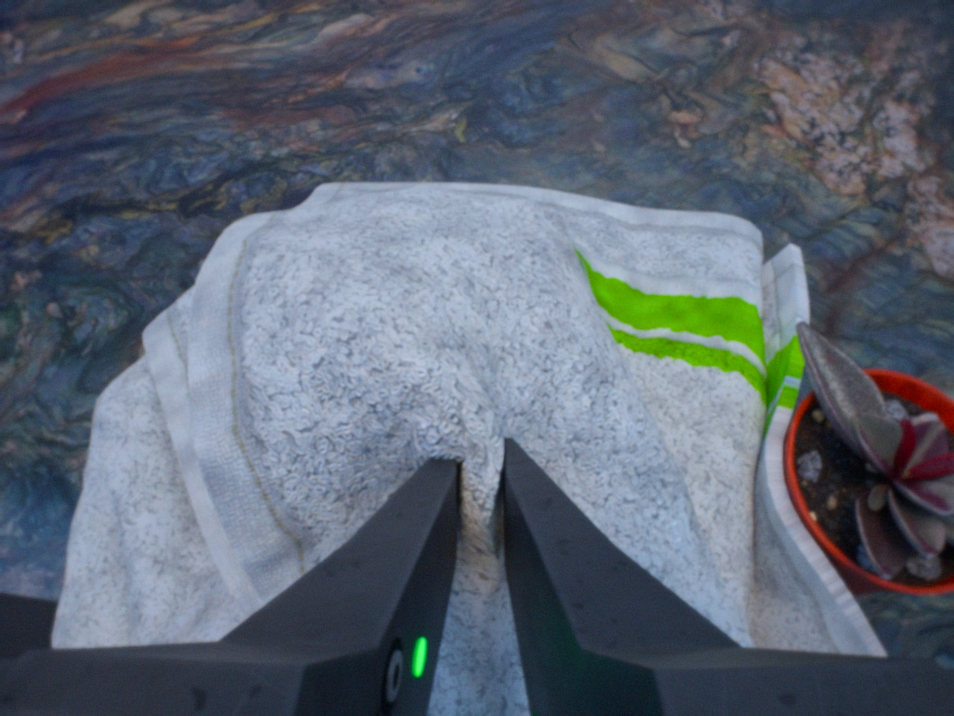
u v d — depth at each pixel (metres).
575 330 0.134
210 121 0.280
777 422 0.172
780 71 0.301
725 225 0.234
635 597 0.078
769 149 0.277
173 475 0.181
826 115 0.288
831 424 0.160
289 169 0.268
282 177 0.266
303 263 0.126
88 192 0.262
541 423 0.127
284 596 0.078
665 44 0.308
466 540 0.116
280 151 0.272
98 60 0.300
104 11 0.318
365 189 0.253
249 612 0.138
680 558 0.129
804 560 0.153
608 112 0.285
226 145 0.274
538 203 0.251
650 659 0.057
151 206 0.258
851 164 0.274
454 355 0.115
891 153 0.278
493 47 0.304
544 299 0.135
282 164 0.269
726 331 0.201
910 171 0.273
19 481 0.206
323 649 0.064
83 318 0.234
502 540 0.119
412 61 0.299
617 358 0.140
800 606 0.160
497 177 0.267
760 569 0.176
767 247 0.253
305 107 0.284
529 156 0.272
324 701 0.054
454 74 0.295
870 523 0.144
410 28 0.310
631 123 0.282
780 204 0.263
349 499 0.122
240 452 0.116
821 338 0.162
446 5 0.319
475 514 0.112
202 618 0.152
